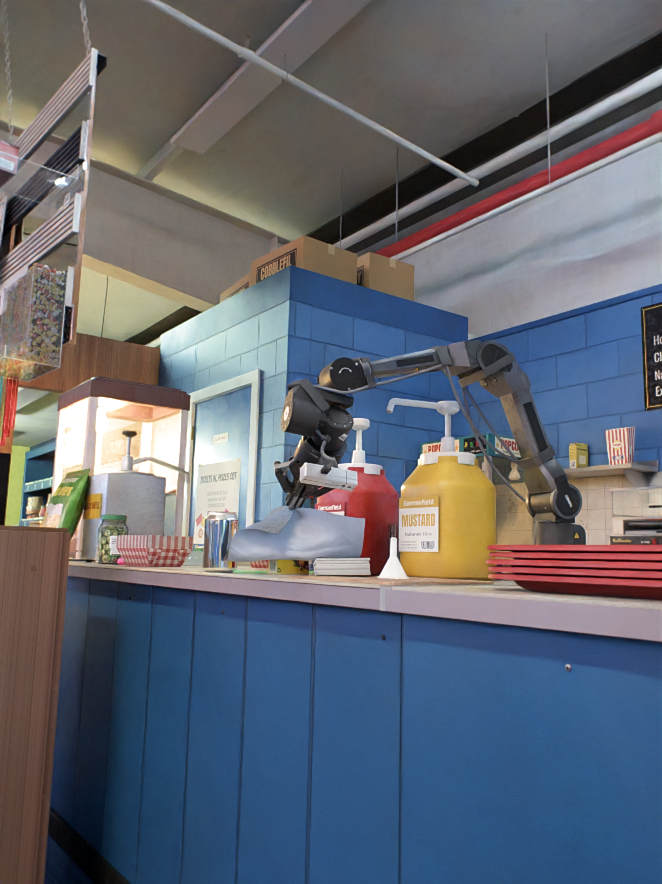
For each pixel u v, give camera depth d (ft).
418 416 15.215
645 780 2.230
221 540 4.656
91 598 6.314
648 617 2.168
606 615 2.277
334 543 4.292
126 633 5.623
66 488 7.634
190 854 4.463
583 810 2.382
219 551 4.644
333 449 3.984
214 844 4.253
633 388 13.001
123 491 7.379
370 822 3.226
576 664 2.461
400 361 4.090
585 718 2.413
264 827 3.869
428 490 4.245
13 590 4.914
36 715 4.914
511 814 2.602
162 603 5.169
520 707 2.622
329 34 13.300
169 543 6.043
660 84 13.438
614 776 2.310
